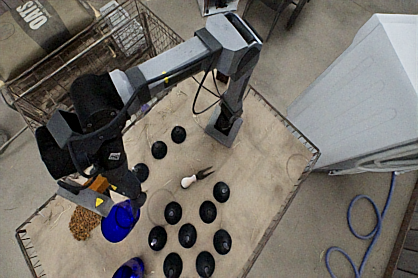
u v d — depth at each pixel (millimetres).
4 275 1155
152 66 207
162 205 582
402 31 770
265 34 1955
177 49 220
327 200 1372
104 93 181
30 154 1430
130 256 531
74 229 544
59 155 194
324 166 1185
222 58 242
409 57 719
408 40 752
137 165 607
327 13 2099
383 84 776
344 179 1431
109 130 201
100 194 242
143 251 536
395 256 1224
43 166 1400
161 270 521
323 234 1290
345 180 1429
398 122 717
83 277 510
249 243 552
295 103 1426
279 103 1658
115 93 183
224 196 573
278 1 1556
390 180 1439
